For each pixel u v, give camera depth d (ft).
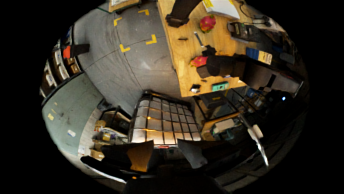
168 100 4.988
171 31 0.758
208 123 3.478
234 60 0.382
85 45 1.185
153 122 3.018
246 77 0.374
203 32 0.757
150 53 3.108
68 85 1.329
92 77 3.145
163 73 4.079
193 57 1.152
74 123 1.285
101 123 3.389
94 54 2.135
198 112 6.459
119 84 4.090
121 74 3.635
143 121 2.806
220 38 0.850
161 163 9.673
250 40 0.618
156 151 11.444
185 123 3.895
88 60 2.205
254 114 15.568
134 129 2.368
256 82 0.300
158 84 4.584
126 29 1.751
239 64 0.355
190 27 0.709
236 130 13.831
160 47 2.948
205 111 6.442
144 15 1.285
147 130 2.524
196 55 1.126
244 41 0.799
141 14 1.180
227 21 0.489
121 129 6.757
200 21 0.544
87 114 2.545
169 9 0.370
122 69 3.427
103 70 3.107
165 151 16.175
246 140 13.454
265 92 6.312
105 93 4.357
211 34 0.802
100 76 3.315
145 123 2.762
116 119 6.043
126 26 1.597
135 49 2.778
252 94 5.785
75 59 1.421
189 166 11.244
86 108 2.609
